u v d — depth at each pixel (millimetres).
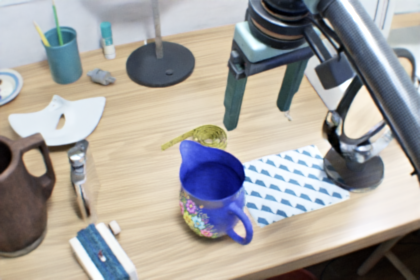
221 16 1201
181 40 1152
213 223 722
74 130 948
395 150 911
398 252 1606
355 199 835
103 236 742
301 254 763
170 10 1148
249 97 1014
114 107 997
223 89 1031
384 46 371
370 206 824
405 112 359
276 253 766
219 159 761
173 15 1160
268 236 788
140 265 752
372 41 371
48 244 776
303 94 1020
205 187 813
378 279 1539
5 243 707
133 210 824
